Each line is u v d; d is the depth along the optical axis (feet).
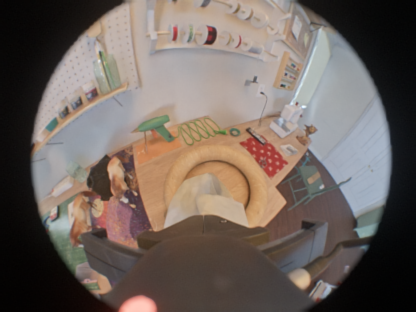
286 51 1.358
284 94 2.912
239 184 1.291
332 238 2.525
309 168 3.437
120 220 0.850
